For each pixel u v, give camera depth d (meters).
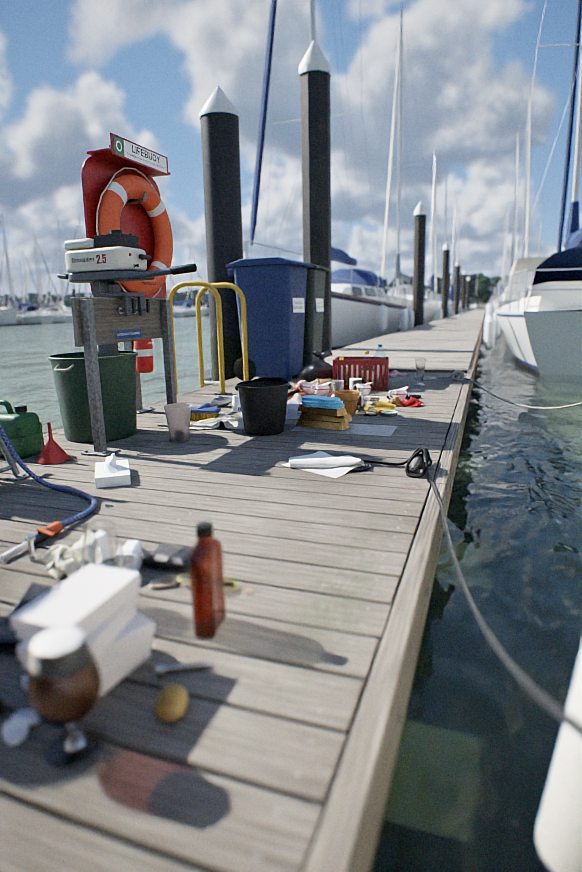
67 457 2.250
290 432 2.687
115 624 0.875
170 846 0.606
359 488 1.841
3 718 0.807
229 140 4.674
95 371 2.270
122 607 0.903
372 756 0.731
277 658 0.950
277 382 2.770
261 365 4.552
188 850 0.601
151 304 2.689
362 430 2.694
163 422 2.939
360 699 0.864
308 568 1.282
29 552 1.331
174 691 0.806
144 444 2.505
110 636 0.865
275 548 1.392
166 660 0.948
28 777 0.700
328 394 3.614
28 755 0.737
